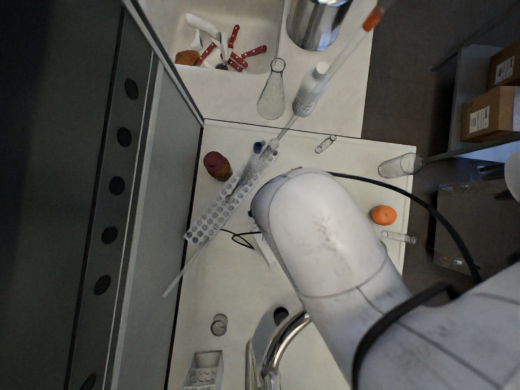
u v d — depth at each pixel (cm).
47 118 17.0
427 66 153.0
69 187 19.9
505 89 107.9
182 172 50.0
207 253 60.2
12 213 15.4
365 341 8.9
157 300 45.1
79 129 20.1
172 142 42.2
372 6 62.1
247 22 82.1
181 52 77.0
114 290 29.0
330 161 60.8
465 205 121.6
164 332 52.2
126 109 26.5
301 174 12.8
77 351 23.6
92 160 22.2
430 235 149.7
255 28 82.4
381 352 8.2
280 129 61.1
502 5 154.1
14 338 16.7
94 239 24.0
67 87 18.4
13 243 15.7
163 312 49.7
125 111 26.4
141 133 30.4
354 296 11.0
